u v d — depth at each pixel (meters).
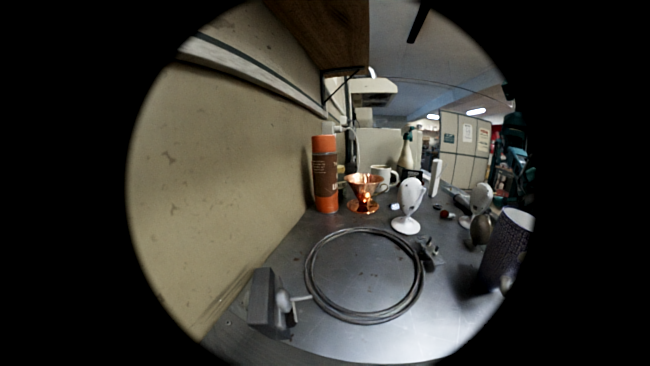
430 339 0.060
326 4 0.113
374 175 0.390
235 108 0.137
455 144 2.092
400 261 0.183
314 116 0.427
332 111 0.674
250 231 0.183
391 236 0.236
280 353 0.064
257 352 0.059
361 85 1.006
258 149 0.197
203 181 0.109
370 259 0.197
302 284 0.158
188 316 0.053
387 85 0.946
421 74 2.436
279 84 0.196
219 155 0.128
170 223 0.069
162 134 0.056
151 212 0.050
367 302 0.126
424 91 3.492
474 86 1.694
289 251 0.223
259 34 0.122
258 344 0.068
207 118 0.102
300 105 0.321
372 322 0.096
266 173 0.222
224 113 0.123
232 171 0.150
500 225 0.079
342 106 1.003
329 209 0.348
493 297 0.060
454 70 1.700
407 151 0.499
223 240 0.132
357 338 0.083
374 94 1.079
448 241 0.197
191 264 0.082
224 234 0.135
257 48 0.134
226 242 0.137
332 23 0.173
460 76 1.818
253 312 0.065
